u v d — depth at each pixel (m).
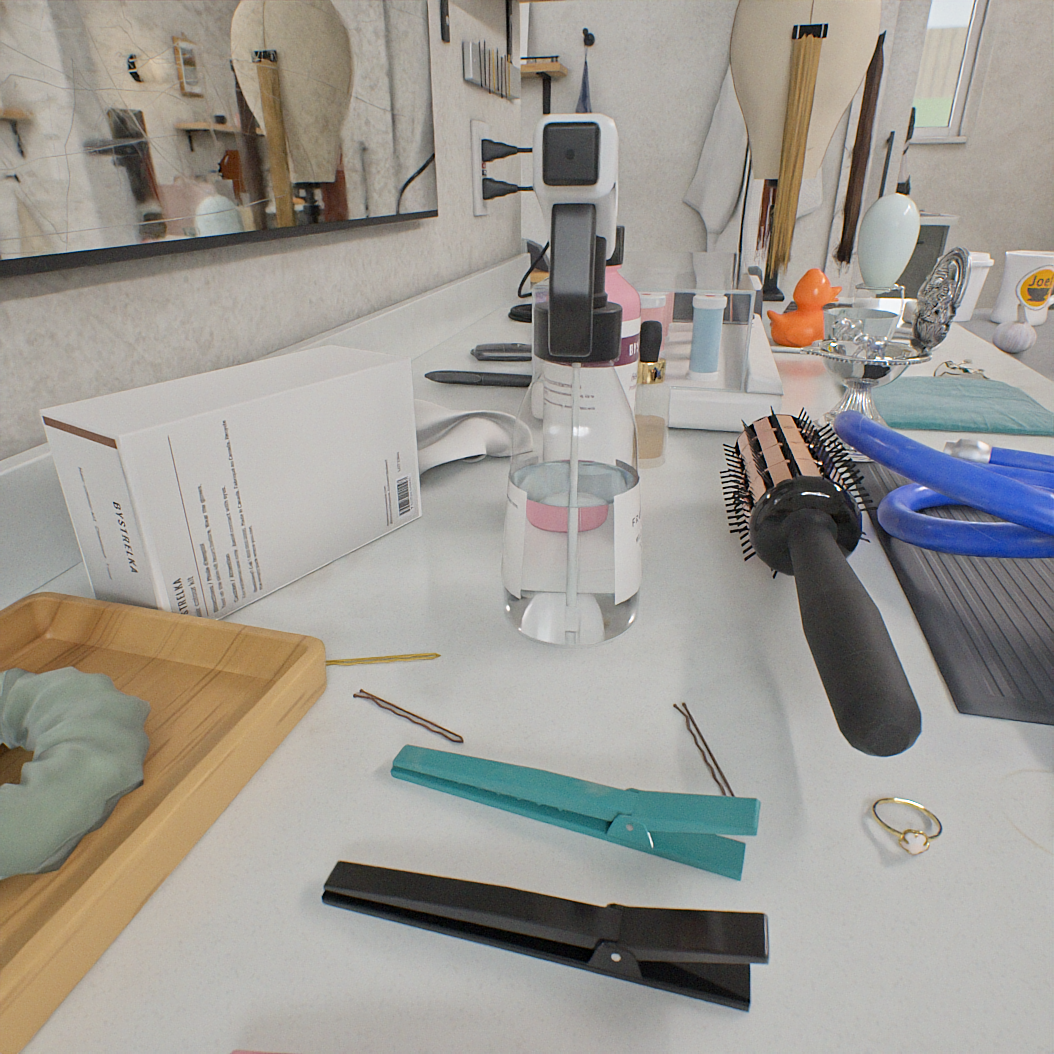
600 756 0.250
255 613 0.334
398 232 0.768
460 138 0.927
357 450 0.372
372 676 0.292
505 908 0.186
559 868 0.210
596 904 0.199
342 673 0.293
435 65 0.824
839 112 1.045
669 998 0.176
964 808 0.229
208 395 0.321
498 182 1.004
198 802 0.212
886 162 1.863
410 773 0.240
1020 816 0.226
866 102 1.045
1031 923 0.194
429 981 0.181
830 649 0.240
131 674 0.287
